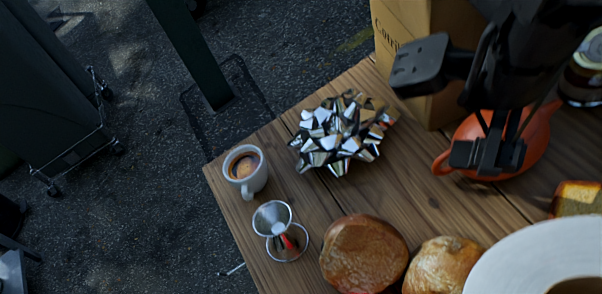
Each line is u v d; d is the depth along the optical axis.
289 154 0.658
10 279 2.087
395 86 0.403
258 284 0.609
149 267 1.872
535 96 0.368
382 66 0.605
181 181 1.954
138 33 2.563
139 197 2.058
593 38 0.449
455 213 0.508
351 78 0.649
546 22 0.294
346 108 0.584
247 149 0.638
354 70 0.651
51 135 2.037
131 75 2.448
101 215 2.153
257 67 1.962
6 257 2.168
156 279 1.829
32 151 2.096
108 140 2.342
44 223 2.375
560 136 0.481
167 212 1.931
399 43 0.514
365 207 0.567
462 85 0.508
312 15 1.901
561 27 0.293
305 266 0.582
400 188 0.552
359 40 1.724
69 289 2.084
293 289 0.579
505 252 0.269
